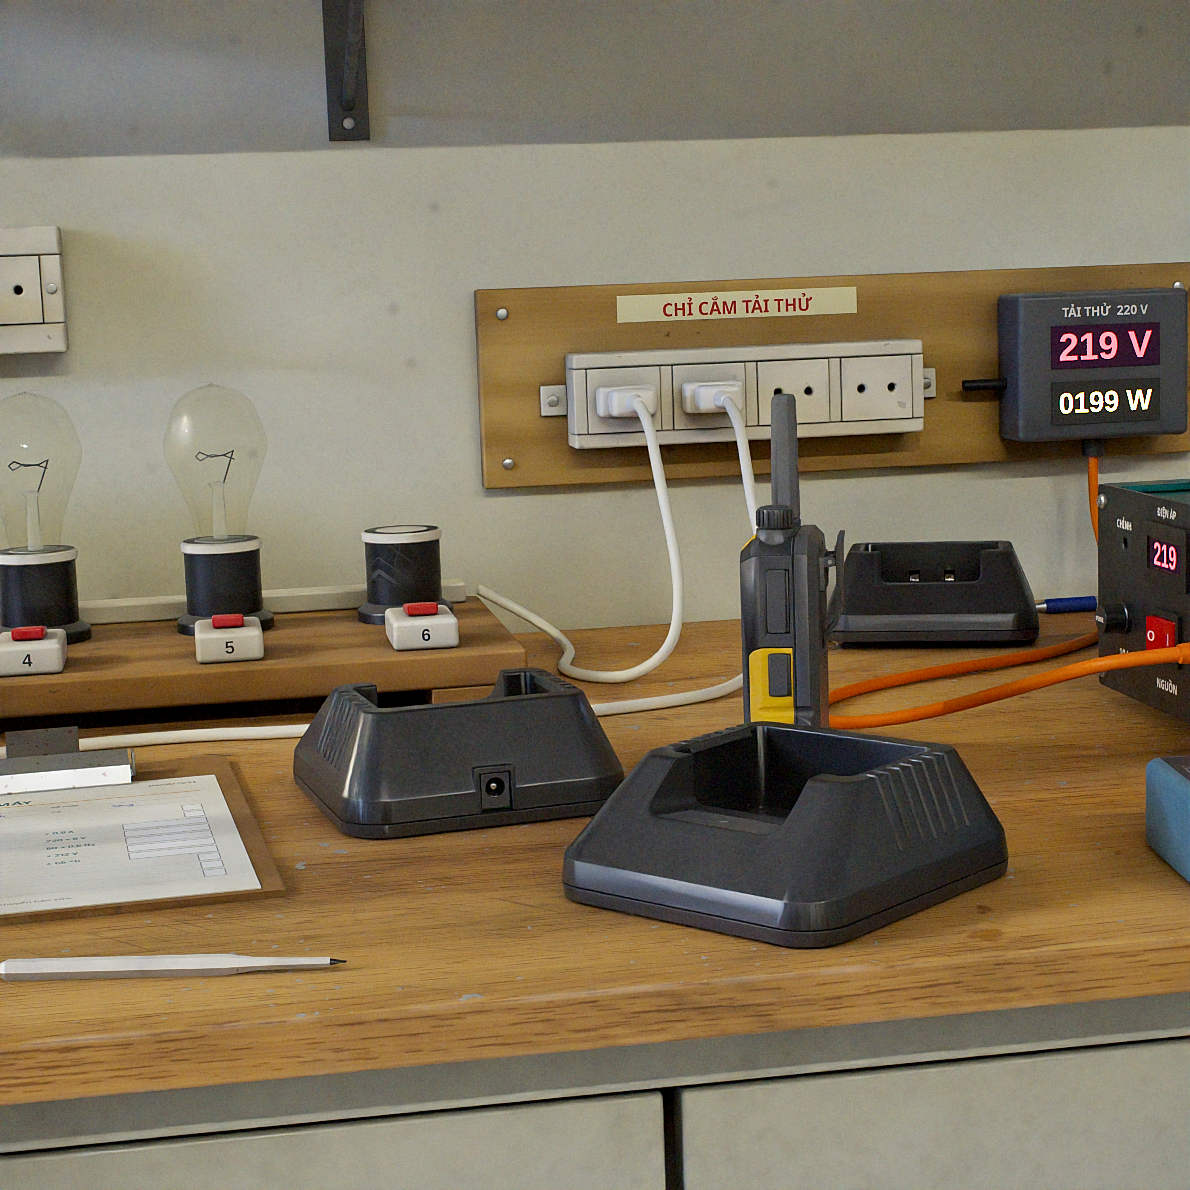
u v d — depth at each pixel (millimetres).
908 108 1425
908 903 789
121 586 1381
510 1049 724
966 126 1433
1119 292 1410
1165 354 1420
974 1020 794
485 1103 768
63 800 1000
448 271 1389
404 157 1376
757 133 1411
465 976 745
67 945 796
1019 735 1076
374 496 1400
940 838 808
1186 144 1460
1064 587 1486
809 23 1407
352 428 1392
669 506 1289
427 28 1368
